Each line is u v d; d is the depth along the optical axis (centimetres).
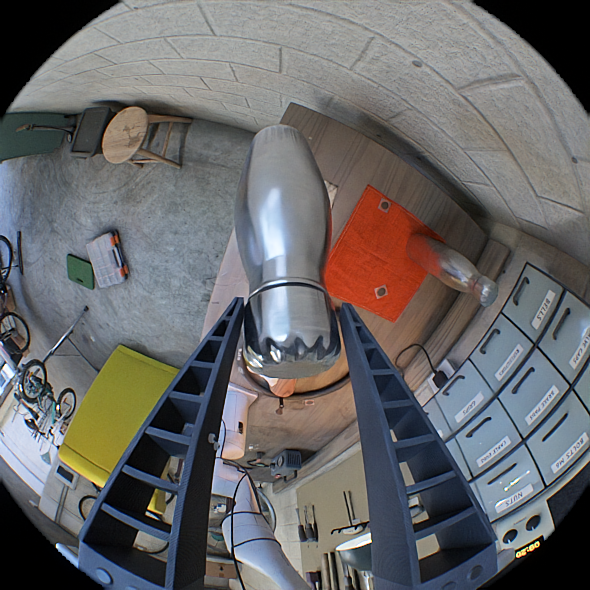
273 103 49.6
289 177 12.0
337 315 53.0
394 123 34.5
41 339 163.2
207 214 124.2
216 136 101.4
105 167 96.4
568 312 14.4
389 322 57.7
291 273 9.7
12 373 226.6
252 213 11.4
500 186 28.3
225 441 48.9
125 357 159.0
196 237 130.3
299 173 12.5
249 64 27.1
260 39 17.2
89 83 22.8
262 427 78.9
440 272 34.6
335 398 71.6
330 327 8.8
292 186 11.7
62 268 125.5
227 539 20.8
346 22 9.9
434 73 13.1
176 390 5.5
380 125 39.0
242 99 51.3
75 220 109.2
